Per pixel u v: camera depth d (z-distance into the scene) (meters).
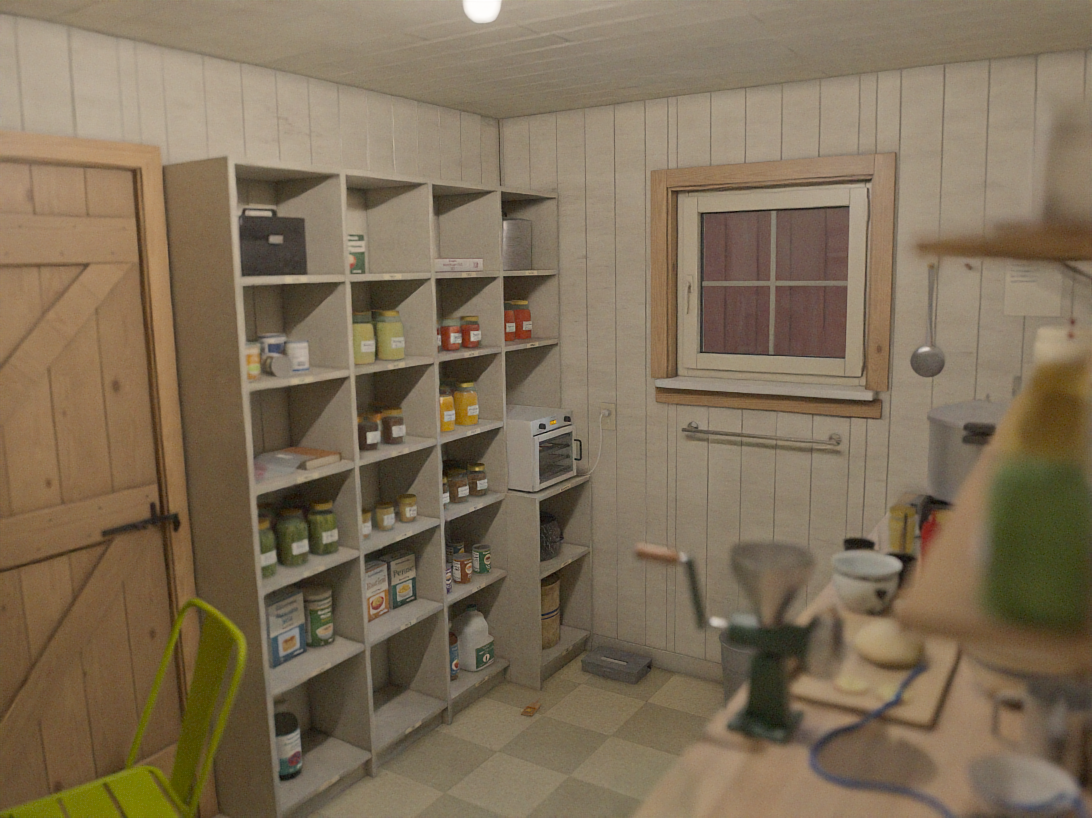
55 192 2.240
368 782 2.949
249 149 2.731
